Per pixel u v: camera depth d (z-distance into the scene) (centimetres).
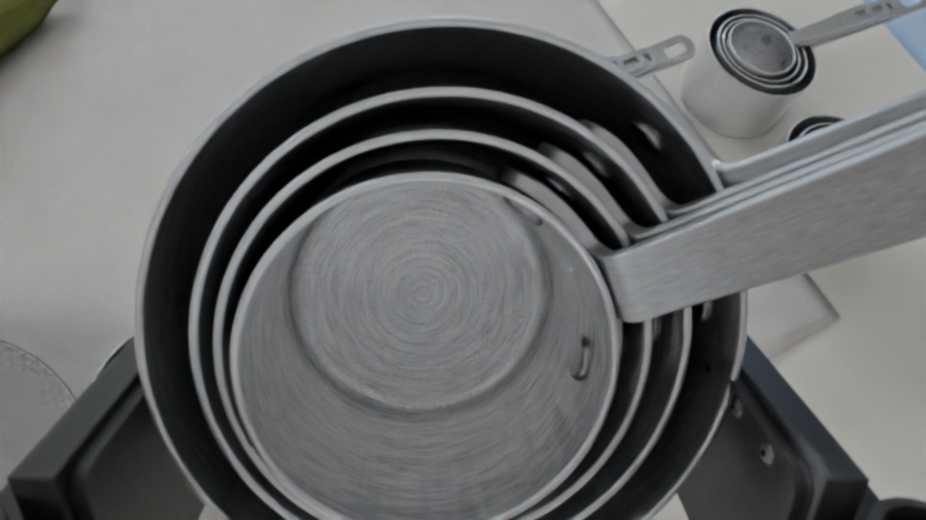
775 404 7.8
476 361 11.3
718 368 8.8
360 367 11.1
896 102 7.5
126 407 7.6
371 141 7.1
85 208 36.0
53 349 32.5
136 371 8.1
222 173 8.9
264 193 8.6
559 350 9.9
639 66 37.1
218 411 7.9
